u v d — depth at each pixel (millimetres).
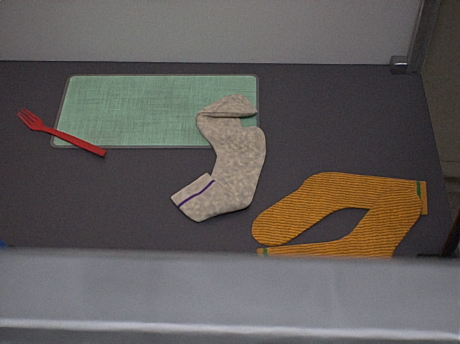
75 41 1328
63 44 1336
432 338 64
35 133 1237
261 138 1175
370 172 1155
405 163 1167
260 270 69
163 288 68
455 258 1023
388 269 69
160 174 1164
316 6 1237
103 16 1277
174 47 1329
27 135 1234
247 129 1178
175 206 1117
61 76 1340
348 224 1084
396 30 1272
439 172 1152
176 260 70
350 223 1085
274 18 1262
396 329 65
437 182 1137
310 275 69
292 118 1246
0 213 1116
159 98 1287
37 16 1284
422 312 66
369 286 68
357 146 1196
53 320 66
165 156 1191
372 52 1316
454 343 64
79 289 68
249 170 1154
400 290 67
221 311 66
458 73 1600
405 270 69
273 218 1090
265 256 72
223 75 1326
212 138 1190
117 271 70
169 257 71
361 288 68
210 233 1079
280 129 1228
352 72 1327
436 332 64
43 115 1268
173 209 1113
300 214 1094
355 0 1222
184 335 65
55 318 66
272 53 1330
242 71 1337
